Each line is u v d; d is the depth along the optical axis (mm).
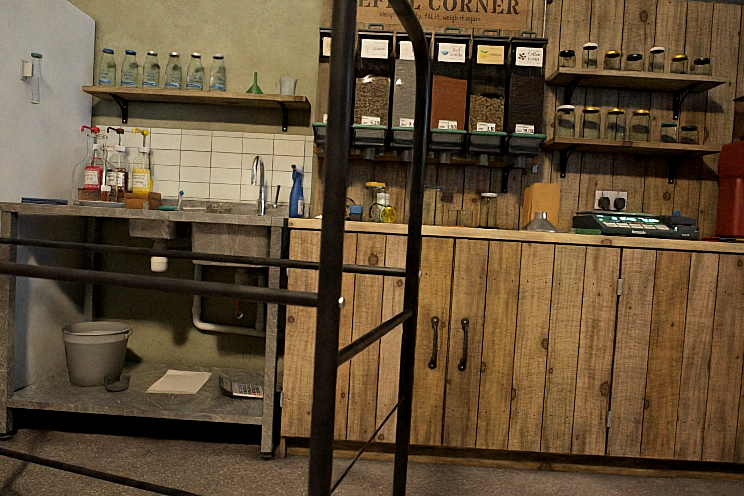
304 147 2508
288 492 1710
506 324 1894
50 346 2297
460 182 2481
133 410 1937
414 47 1015
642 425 1901
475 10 2445
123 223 2546
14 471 1732
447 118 2206
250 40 2498
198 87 2400
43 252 2215
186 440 2061
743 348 1879
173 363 2569
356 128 2134
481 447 1913
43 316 2238
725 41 2429
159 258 2047
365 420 1919
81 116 2432
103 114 2527
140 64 2514
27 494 1598
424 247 1889
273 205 2395
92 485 1677
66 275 737
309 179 2513
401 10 857
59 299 2345
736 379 1884
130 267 2554
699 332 1880
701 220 2464
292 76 2501
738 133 2311
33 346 2182
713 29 2428
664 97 2445
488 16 2445
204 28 2501
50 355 2301
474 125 2205
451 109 2204
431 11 2450
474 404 1908
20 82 2014
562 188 2472
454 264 1893
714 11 2424
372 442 1943
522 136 2117
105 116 2527
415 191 1075
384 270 1103
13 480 1674
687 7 2429
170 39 2506
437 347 1902
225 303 2551
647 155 2457
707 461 1920
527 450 1911
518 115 2199
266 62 2501
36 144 2130
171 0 2499
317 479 631
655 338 1884
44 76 2153
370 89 2208
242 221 1891
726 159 2340
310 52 2495
